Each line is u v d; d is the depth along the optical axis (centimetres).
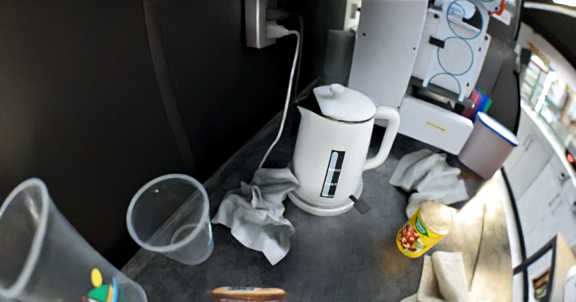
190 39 29.4
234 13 35.4
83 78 16.1
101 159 21.7
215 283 29.0
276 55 56.2
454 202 41.7
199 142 40.8
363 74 52.5
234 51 40.3
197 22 29.0
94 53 16.3
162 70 26.9
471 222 36.3
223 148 49.3
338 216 40.6
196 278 29.2
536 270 50.0
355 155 33.2
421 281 27.8
